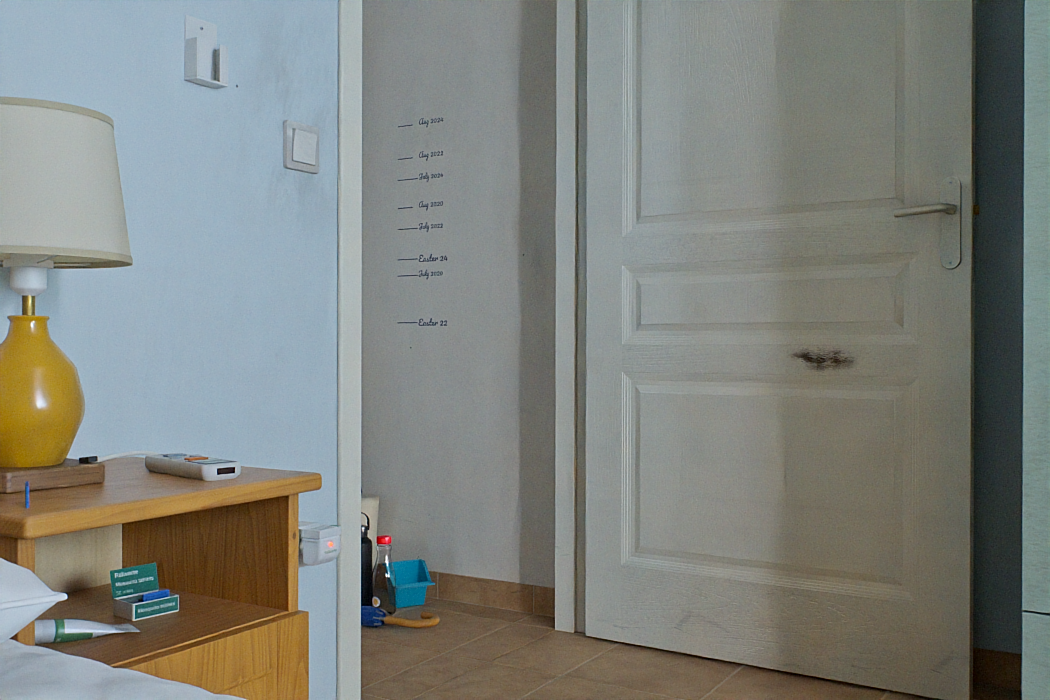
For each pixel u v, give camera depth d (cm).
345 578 186.1
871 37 227.3
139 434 149.2
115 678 67.1
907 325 223.8
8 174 107.2
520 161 294.7
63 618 123.4
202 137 159.0
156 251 151.7
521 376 294.6
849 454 230.0
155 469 127.4
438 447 309.7
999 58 229.9
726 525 245.9
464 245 304.8
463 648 258.1
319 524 176.6
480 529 301.9
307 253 179.0
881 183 226.1
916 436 222.2
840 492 231.1
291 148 174.3
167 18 153.2
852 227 229.4
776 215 239.8
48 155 109.2
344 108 185.4
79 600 132.1
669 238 253.7
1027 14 173.9
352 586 187.8
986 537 231.4
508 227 296.8
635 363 258.9
